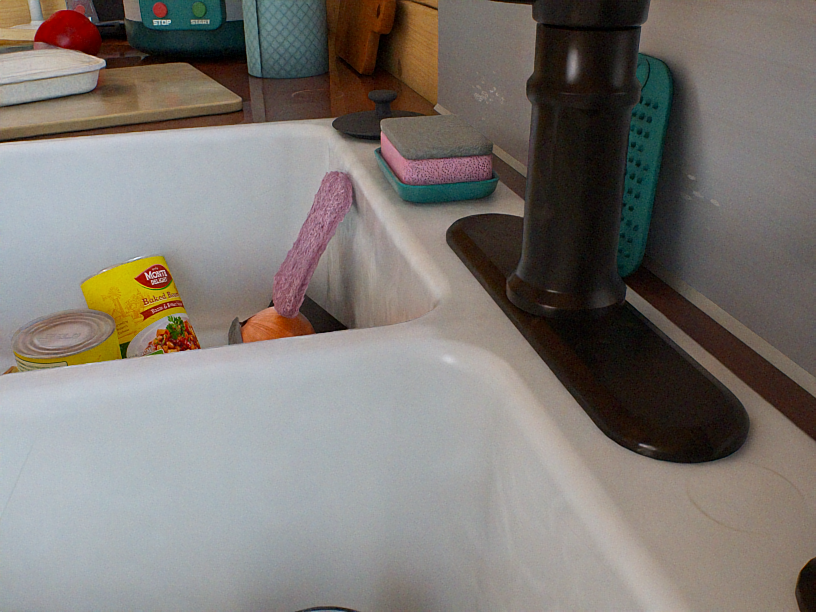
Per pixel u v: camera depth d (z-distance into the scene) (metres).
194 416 0.351
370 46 1.008
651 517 0.260
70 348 0.567
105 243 0.749
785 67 0.340
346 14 1.134
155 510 0.364
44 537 0.354
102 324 0.599
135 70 1.030
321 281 0.800
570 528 0.282
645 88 0.436
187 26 1.114
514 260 0.431
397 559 0.412
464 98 0.769
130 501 0.359
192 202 0.756
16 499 0.344
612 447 0.295
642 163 0.435
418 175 0.537
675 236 0.442
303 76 1.036
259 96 0.928
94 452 0.345
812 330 0.345
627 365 0.330
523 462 0.322
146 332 0.644
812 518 0.258
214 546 0.380
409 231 0.499
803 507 0.263
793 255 0.351
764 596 0.228
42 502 0.348
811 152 0.332
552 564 0.299
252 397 0.355
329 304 0.774
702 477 0.278
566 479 0.286
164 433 0.350
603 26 0.313
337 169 0.698
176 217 0.757
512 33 0.633
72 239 0.739
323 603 0.411
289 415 0.363
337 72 1.067
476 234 0.466
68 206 0.727
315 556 0.398
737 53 0.370
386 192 0.568
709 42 0.390
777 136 0.351
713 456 0.285
